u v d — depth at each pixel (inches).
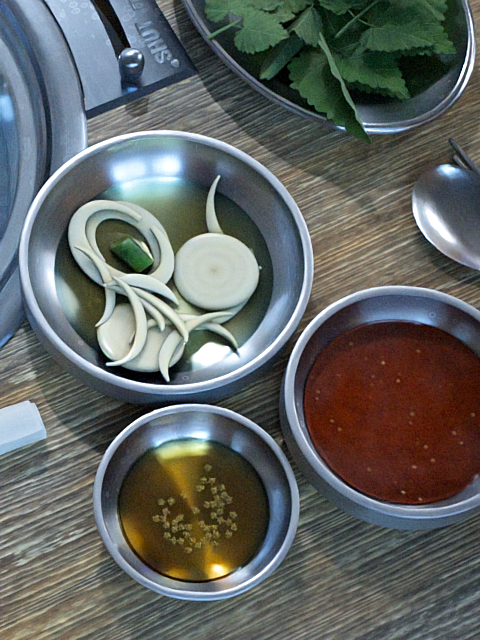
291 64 29.88
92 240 28.85
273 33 29.70
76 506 27.16
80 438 27.67
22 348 28.37
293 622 26.34
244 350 27.87
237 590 25.68
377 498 26.72
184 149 29.15
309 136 30.16
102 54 30.82
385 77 30.06
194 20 30.27
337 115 29.30
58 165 29.74
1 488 27.30
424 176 29.33
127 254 28.57
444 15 30.75
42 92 30.59
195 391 26.93
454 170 29.41
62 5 31.29
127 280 28.24
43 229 28.62
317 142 30.10
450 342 27.88
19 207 30.06
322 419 27.30
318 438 27.15
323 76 29.79
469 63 29.85
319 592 26.55
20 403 27.44
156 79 30.59
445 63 30.33
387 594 26.53
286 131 30.20
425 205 29.26
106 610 26.42
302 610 26.42
